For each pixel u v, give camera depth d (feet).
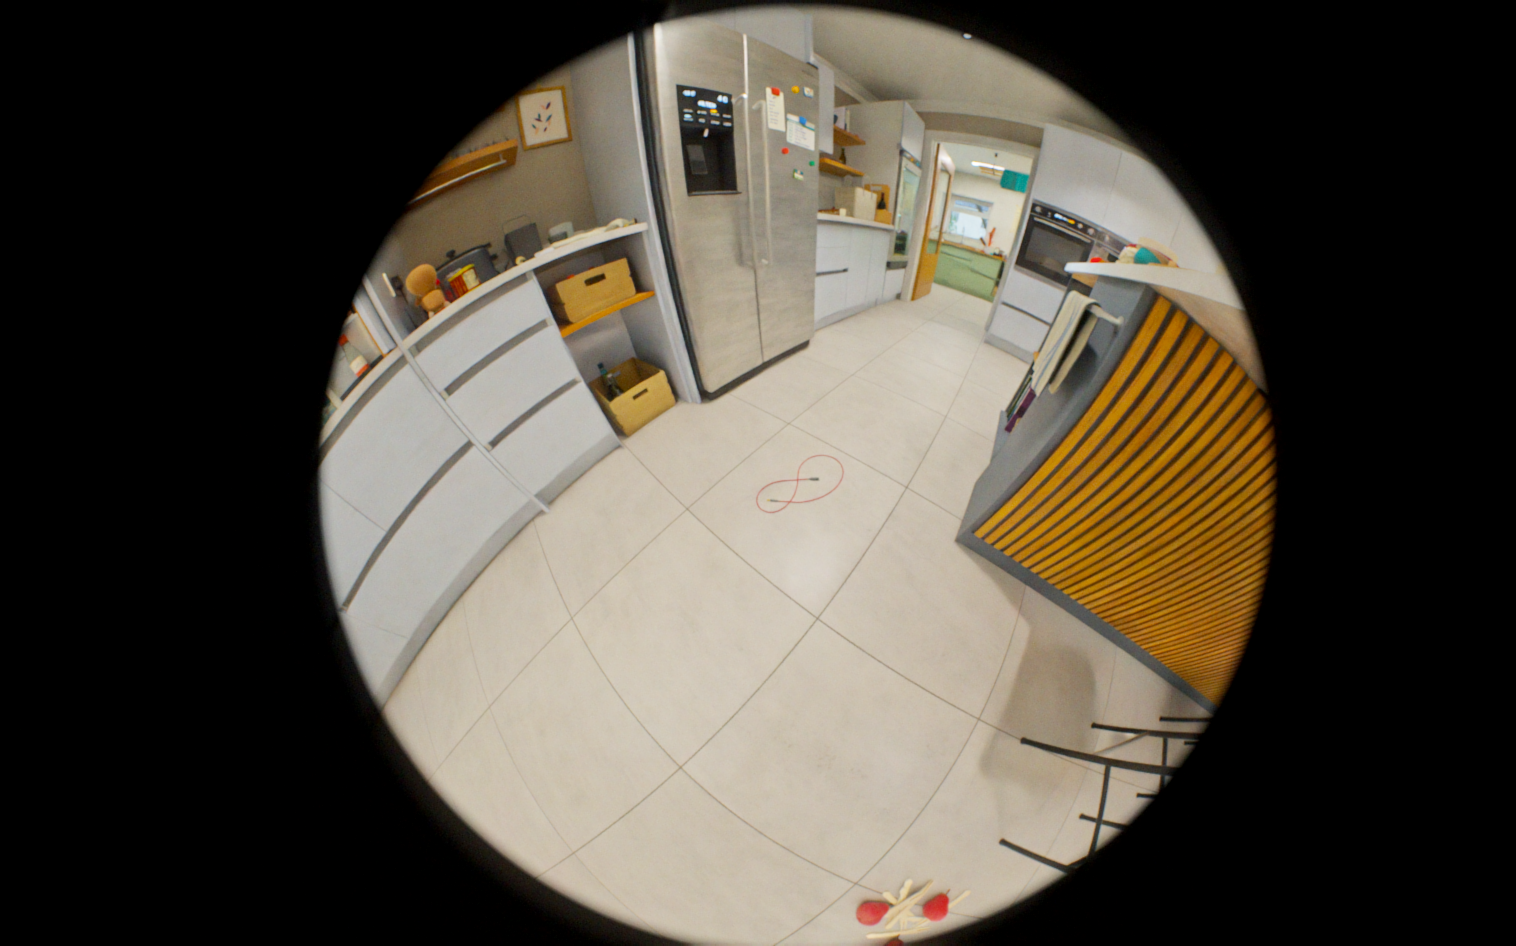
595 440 3.215
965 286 12.126
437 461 1.345
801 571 2.596
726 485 3.269
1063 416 1.274
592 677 1.777
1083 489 1.356
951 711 1.648
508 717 1.218
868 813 1.123
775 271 3.621
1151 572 1.057
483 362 1.545
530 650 1.790
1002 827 0.732
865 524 2.919
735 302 3.449
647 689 1.800
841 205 4.639
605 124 0.977
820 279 5.113
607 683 1.770
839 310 6.394
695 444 3.734
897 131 3.267
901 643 2.112
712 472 3.401
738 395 4.481
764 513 3.020
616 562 2.587
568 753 1.208
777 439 3.768
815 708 1.785
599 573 2.486
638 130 1.044
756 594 2.447
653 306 3.057
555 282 2.579
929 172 4.779
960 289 12.567
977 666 1.876
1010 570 2.381
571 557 2.574
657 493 3.193
